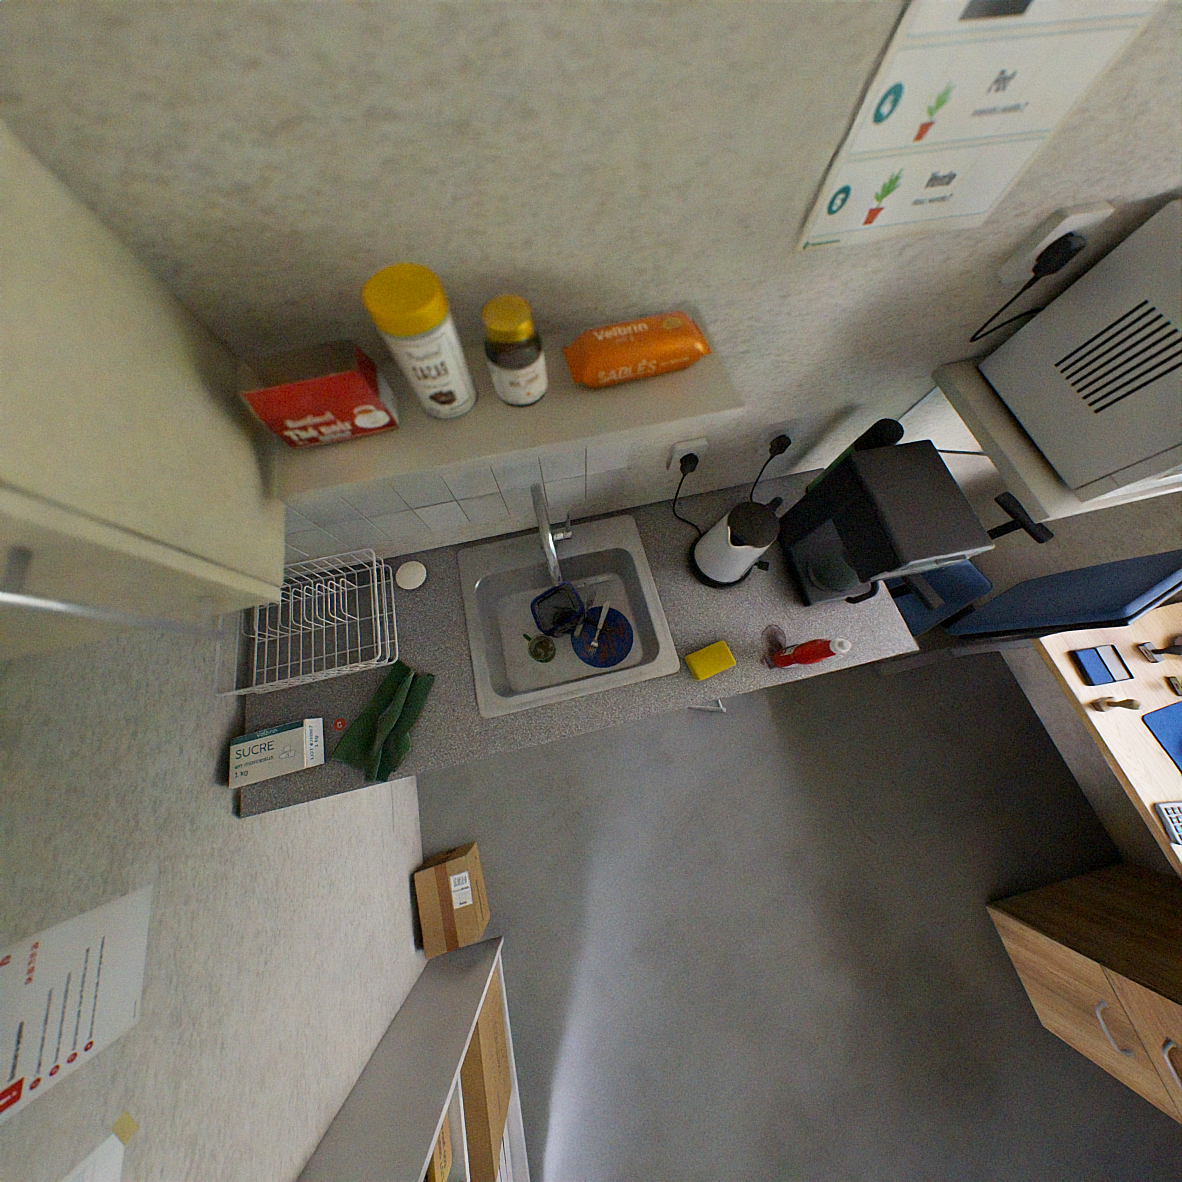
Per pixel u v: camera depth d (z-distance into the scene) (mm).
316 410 398
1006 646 1539
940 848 1553
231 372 424
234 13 245
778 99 341
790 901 1496
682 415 457
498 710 866
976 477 1488
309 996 894
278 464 436
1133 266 533
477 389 471
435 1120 823
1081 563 1464
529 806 1607
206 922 714
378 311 334
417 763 834
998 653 1810
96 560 282
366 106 292
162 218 323
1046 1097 1313
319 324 430
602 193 376
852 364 699
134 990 592
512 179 351
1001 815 1591
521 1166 1202
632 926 1472
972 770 1646
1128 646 1082
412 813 1547
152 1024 605
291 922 891
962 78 355
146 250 340
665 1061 1346
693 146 358
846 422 885
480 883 1481
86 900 563
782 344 615
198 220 330
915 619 1398
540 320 484
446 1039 1033
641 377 463
